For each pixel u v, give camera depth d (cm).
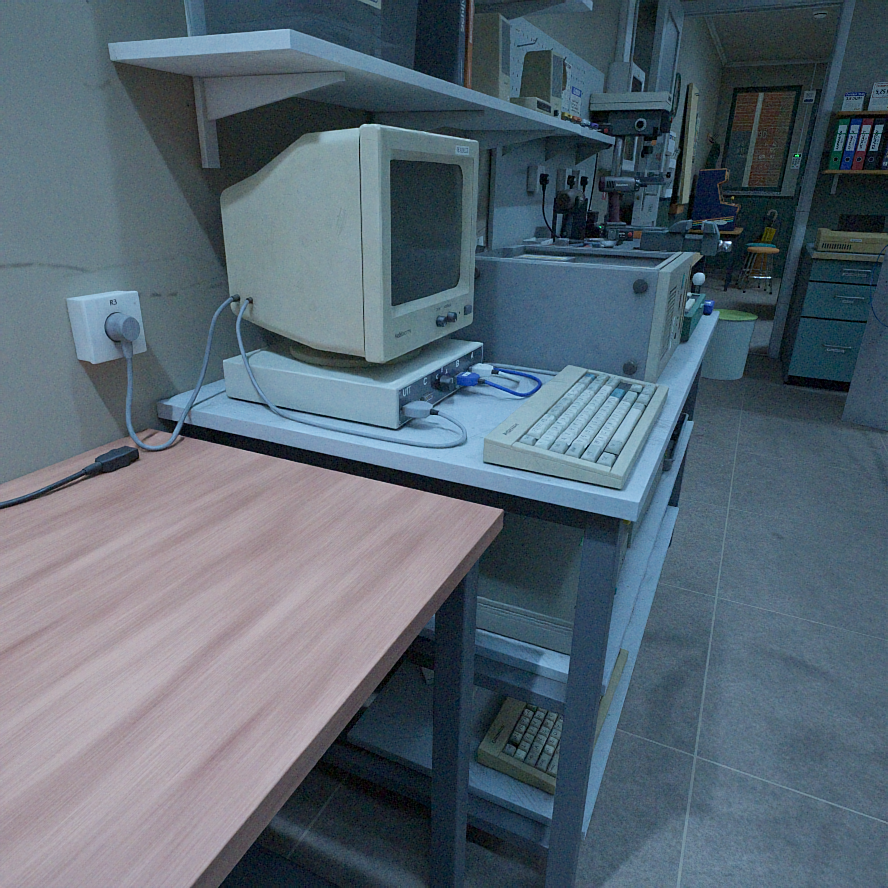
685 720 139.1
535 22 211.5
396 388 86.7
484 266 118.6
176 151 94.2
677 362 127.7
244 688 48.4
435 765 86.5
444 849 91.4
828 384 372.1
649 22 367.4
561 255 147.8
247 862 107.7
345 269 84.0
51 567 62.7
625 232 251.9
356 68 83.3
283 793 42.0
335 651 52.5
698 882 106.9
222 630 54.6
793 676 152.5
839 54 374.0
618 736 134.6
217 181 102.1
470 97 114.2
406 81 94.4
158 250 94.3
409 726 116.6
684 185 571.1
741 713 141.4
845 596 183.1
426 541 68.8
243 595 59.2
